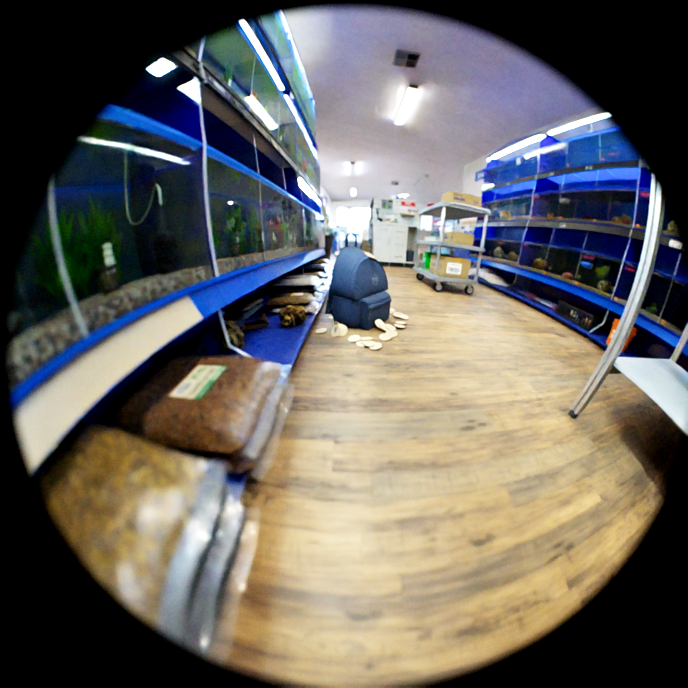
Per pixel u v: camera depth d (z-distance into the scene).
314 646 0.105
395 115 2.087
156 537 0.091
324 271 1.590
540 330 1.077
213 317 0.929
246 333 0.826
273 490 0.327
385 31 0.549
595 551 0.125
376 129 2.588
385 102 1.770
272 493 0.321
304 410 0.521
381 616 0.148
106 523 0.069
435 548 0.235
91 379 0.140
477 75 0.885
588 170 0.715
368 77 1.263
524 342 0.906
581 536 0.166
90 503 0.074
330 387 0.606
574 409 0.437
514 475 0.330
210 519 0.163
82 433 0.131
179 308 0.313
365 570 0.213
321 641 0.113
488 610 0.125
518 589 0.138
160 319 0.268
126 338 0.202
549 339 0.957
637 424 0.330
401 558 0.227
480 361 0.741
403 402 0.553
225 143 0.553
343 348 0.817
